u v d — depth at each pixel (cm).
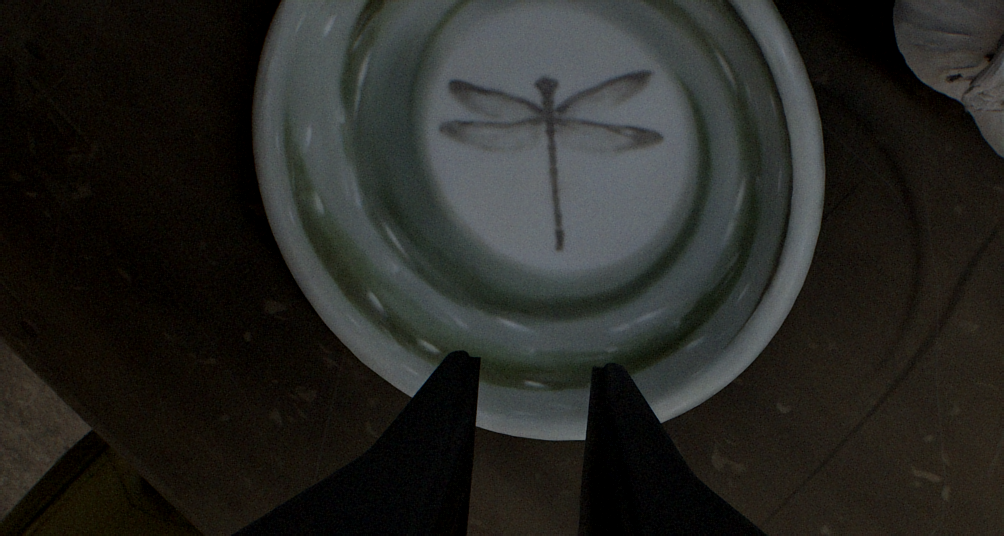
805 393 33.6
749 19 28.5
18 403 137.1
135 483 58.4
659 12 30.3
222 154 34.8
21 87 35.3
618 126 31.4
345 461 37.0
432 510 13.8
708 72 30.5
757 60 29.4
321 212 32.7
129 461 38.5
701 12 29.8
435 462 14.6
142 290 36.6
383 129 32.5
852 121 31.2
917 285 32.2
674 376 31.9
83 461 56.7
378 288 33.3
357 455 36.8
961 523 33.9
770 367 33.6
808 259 30.0
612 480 14.7
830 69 30.9
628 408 16.2
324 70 31.7
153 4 33.8
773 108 29.7
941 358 32.6
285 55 31.0
